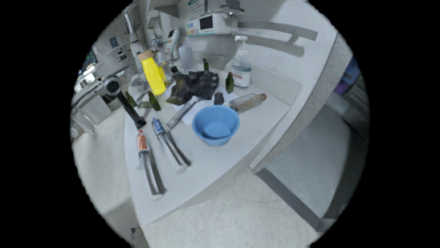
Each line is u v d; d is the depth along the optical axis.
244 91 0.376
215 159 0.209
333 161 0.898
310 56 0.187
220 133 0.251
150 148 0.225
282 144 0.464
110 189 0.731
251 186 0.892
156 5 0.336
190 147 0.229
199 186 0.172
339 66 0.129
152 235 0.513
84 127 1.011
